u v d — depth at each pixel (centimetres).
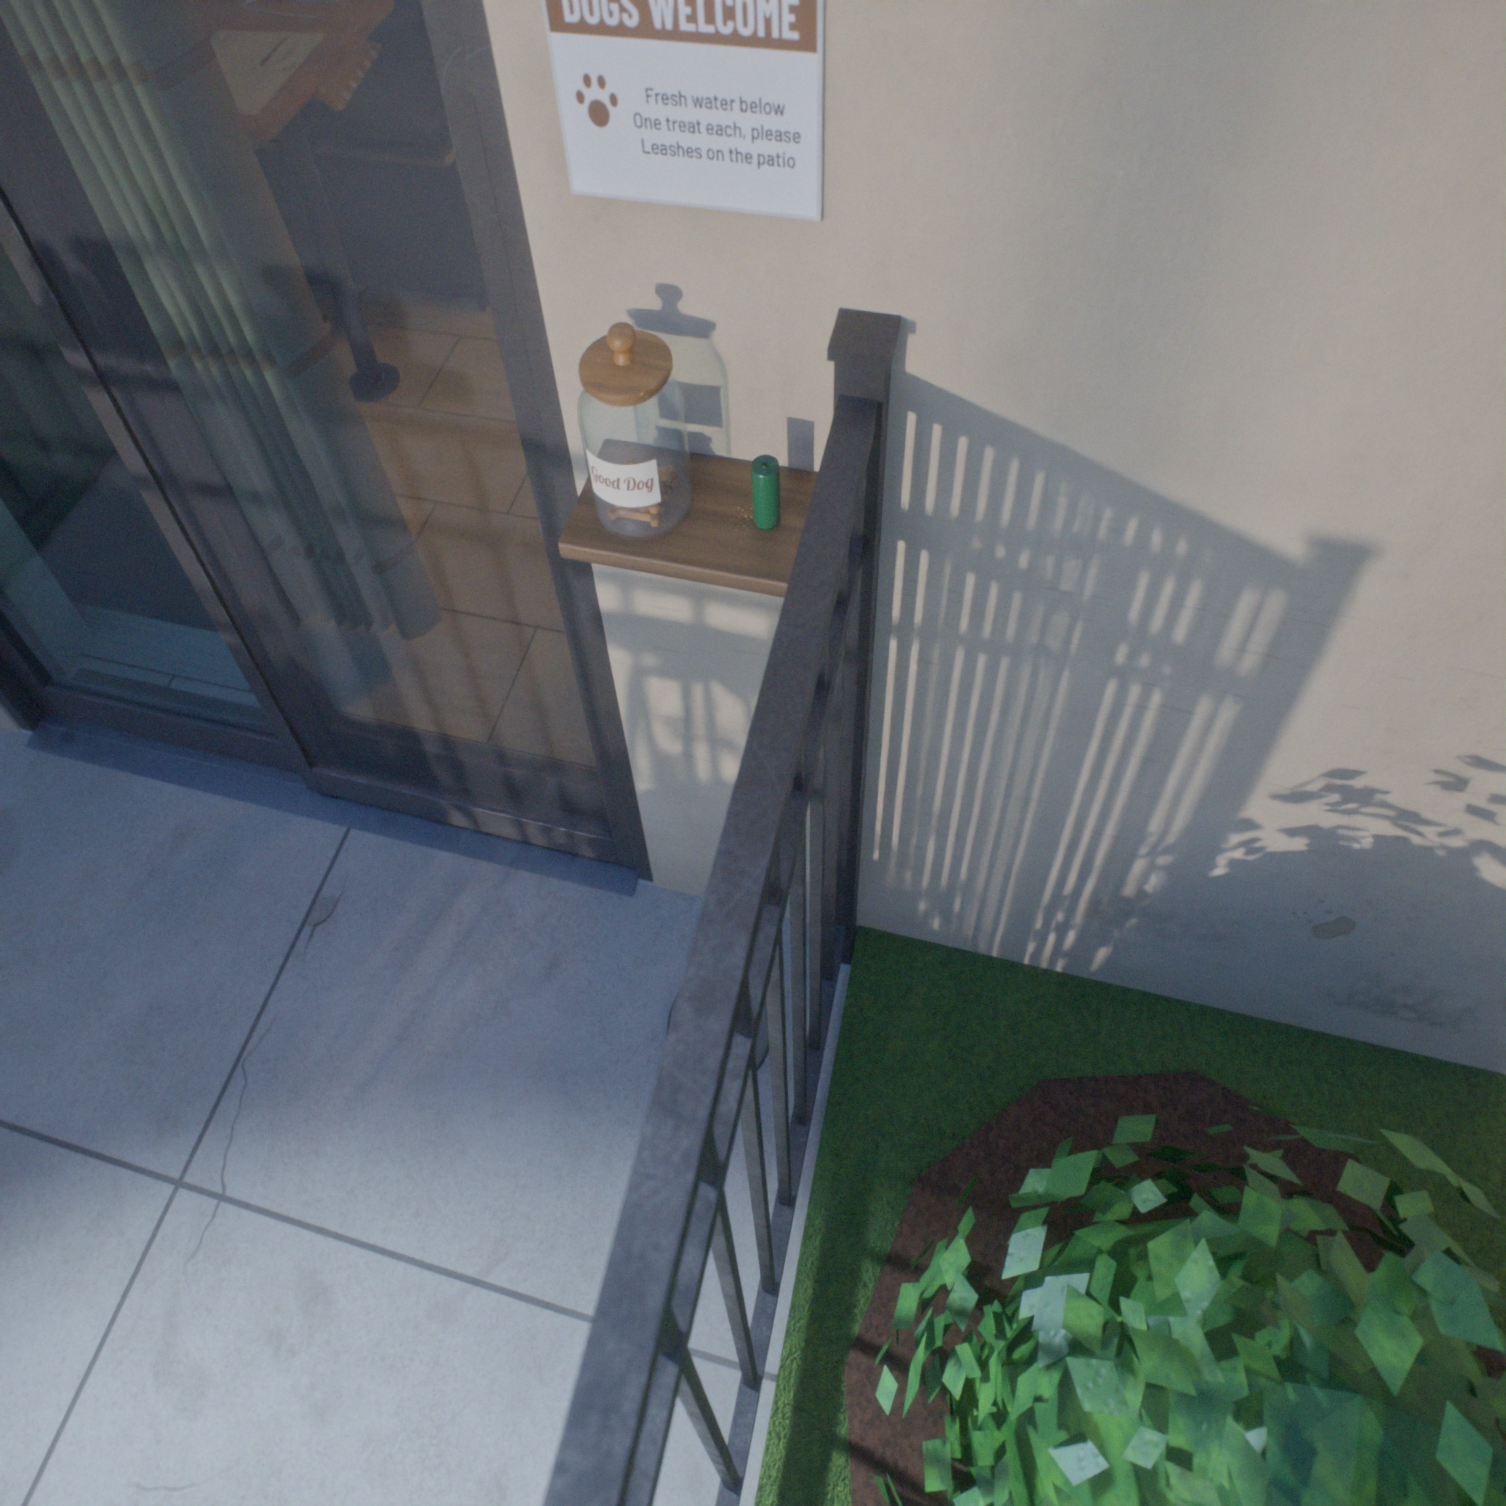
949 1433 139.0
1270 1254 108.4
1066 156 87.4
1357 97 78.8
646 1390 57.9
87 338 136.7
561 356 115.4
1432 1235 103.3
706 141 93.7
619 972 185.2
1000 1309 125.6
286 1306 157.1
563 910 192.3
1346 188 83.4
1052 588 120.6
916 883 171.2
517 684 165.4
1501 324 87.5
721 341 108.8
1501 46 74.2
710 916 72.6
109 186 117.6
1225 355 95.9
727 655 143.6
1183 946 164.4
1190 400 99.9
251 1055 179.0
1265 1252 109.0
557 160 99.2
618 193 99.3
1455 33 74.4
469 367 123.2
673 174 96.6
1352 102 79.1
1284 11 76.2
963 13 81.8
